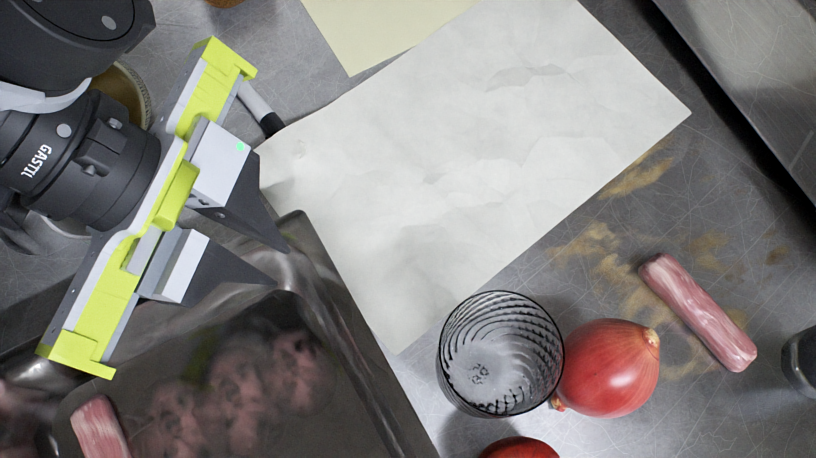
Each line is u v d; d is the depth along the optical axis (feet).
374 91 1.989
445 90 1.998
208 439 1.643
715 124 1.992
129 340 1.631
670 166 1.940
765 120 1.856
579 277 1.818
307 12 2.077
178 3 2.073
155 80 1.979
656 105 2.003
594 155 1.939
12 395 1.521
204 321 1.727
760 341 1.775
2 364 1.481
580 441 1.674
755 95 1.848
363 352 1.517
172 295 1.115
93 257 1.081
